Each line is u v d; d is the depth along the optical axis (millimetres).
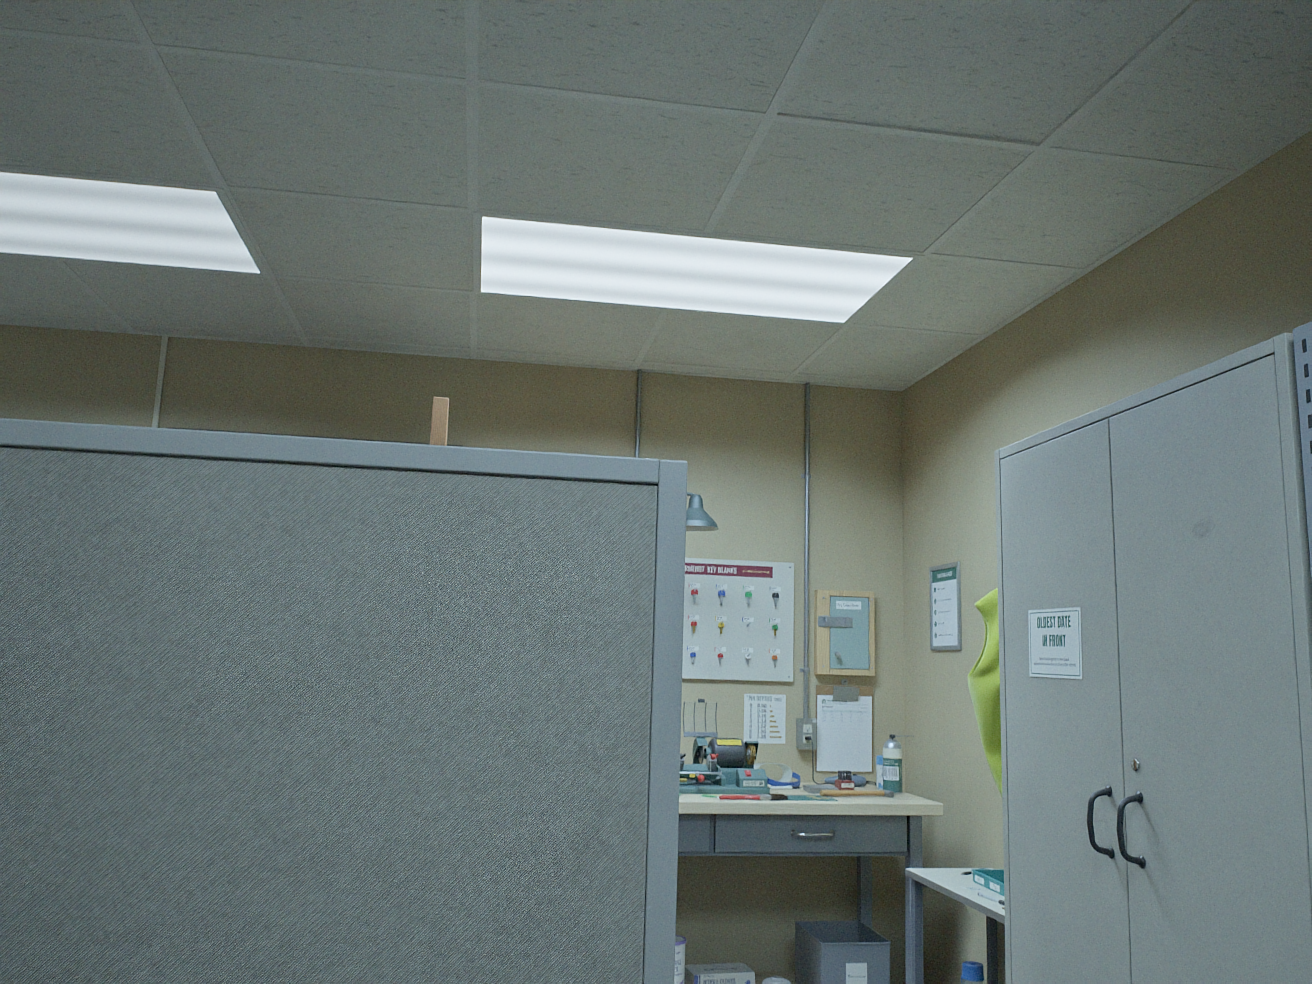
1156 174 2370
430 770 1149
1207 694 1690
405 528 1187
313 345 3869
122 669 1115
